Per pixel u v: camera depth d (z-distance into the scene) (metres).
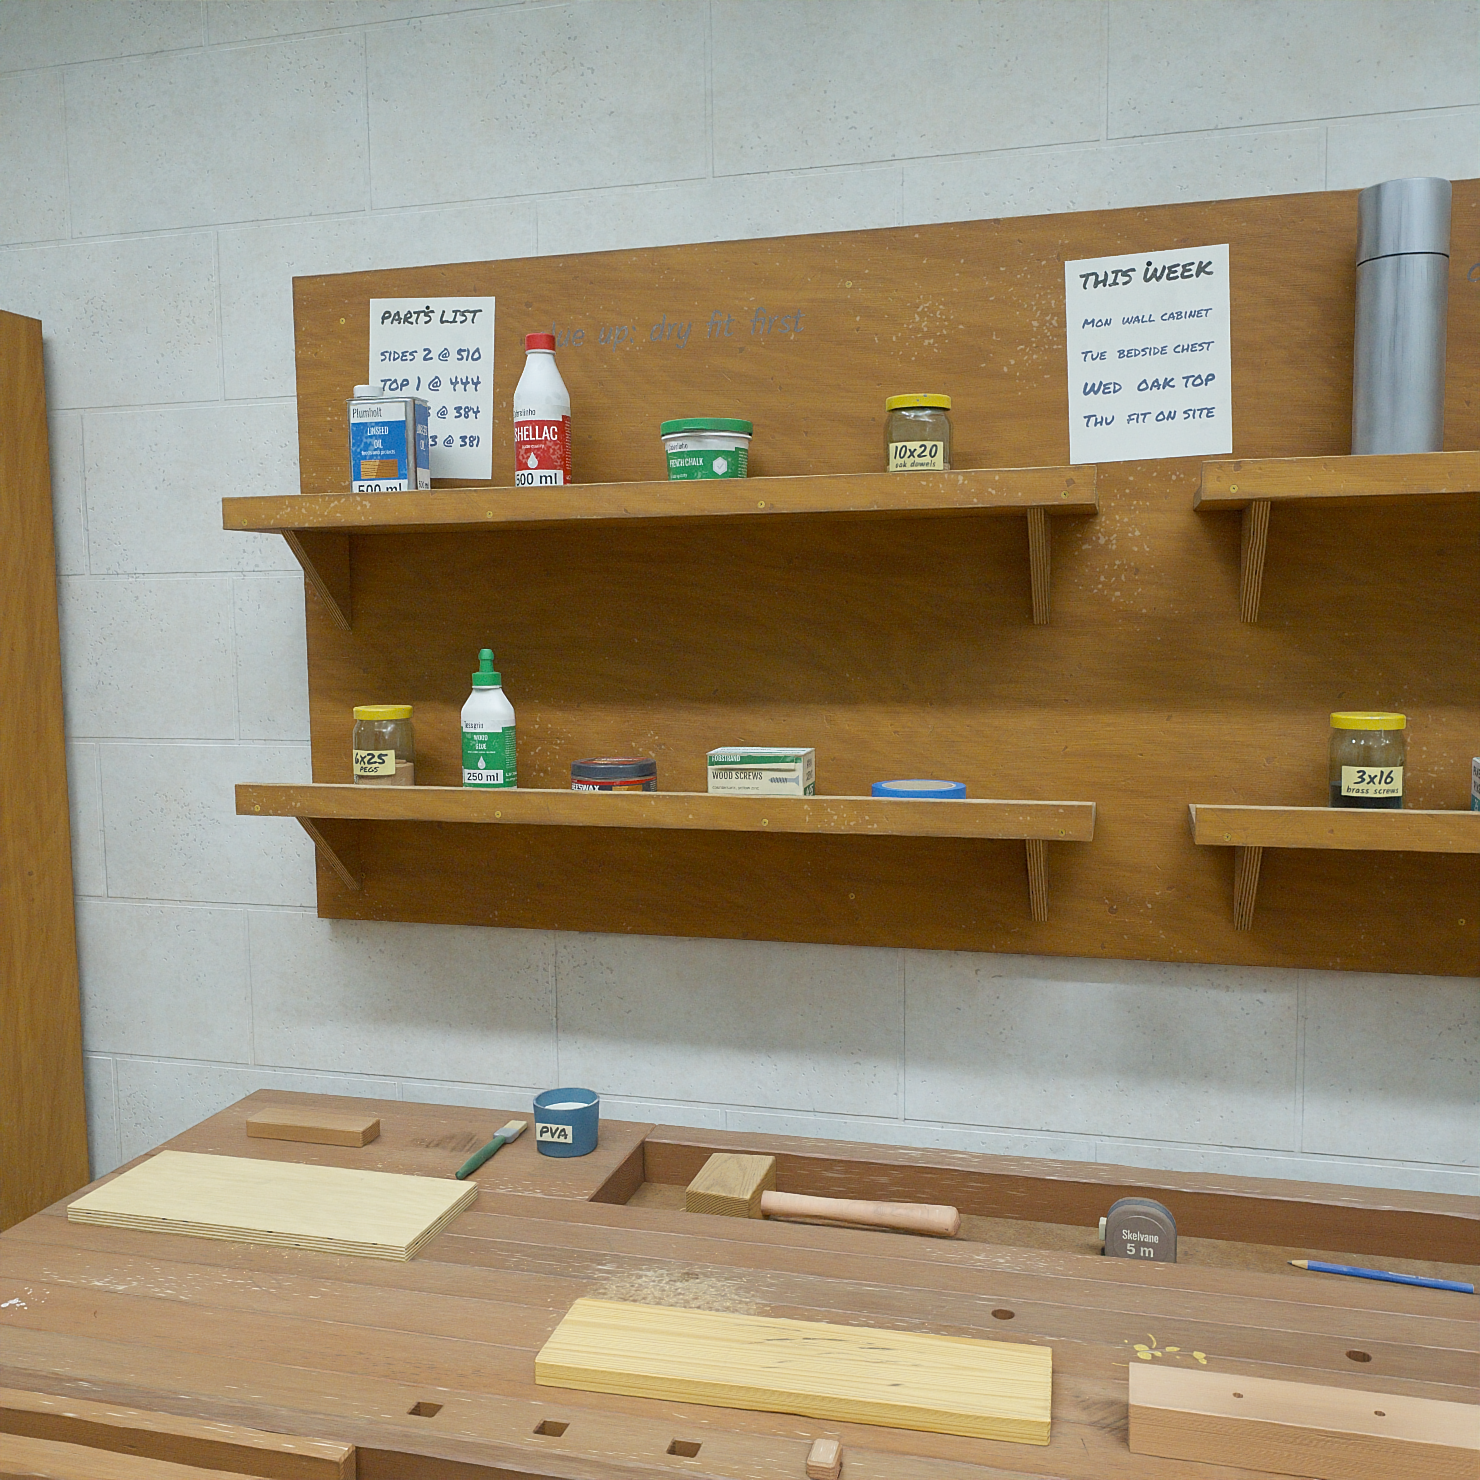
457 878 1.803
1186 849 1.564
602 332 1.686
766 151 1.637
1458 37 1.442
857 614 1.637
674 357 1.666
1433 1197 1.516
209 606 1.887
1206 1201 1.541
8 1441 1.100
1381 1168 1.562
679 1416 1.122
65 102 1.875
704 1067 1.762
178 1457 1.112
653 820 1.549
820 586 1.645
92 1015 1.998
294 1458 1.084
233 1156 1.671
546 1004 1.811
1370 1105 1.559
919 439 1.600
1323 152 1.484
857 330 1.607
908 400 1.493
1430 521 1.470
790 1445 1.082
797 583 1.652
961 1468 1.050
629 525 1.670
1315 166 1.488
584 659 1.730
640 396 1.681
